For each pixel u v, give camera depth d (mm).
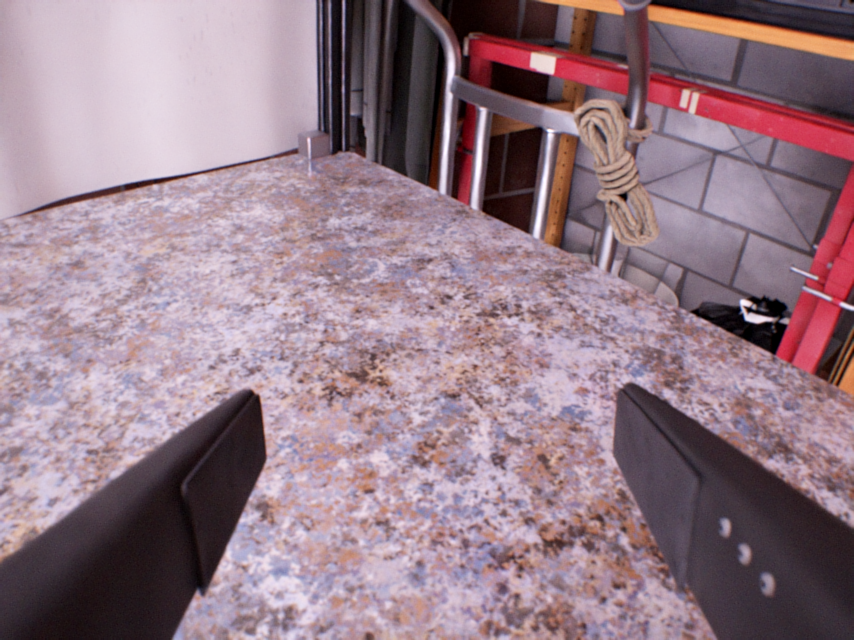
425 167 1123
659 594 280
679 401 403
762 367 440
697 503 99
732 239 1364
